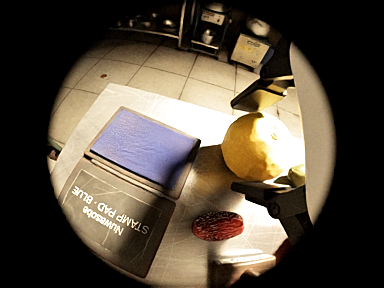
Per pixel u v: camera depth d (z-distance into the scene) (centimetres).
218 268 8.9
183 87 140.8
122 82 131.2
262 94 9.4
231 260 9.8
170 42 181.7
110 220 10.0
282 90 8.9
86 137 13.4
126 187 11.4
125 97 16.6
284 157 9.7
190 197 12.6
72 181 10.7
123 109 14.3
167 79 142.7
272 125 10.6
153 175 11.8
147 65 149.1
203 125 16.6
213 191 13.2
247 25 132.6
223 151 12.4
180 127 15.9
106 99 16.0
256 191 8.1
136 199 11.1
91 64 138.5
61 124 99.9
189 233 11.2
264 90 8.9
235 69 174.2
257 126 10.2
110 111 15.3
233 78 163.4
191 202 12.4
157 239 10.0
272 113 146.8
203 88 145.1
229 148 11.3
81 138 13.3
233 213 11.0
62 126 99.4
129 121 13.8
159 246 10.4
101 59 144.5
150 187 11.7
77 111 108.1
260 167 9.9
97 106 15.4
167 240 10.7
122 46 162.2
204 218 10.3
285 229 6.4
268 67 8.0
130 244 9.5
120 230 9.8
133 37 176.9
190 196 12.6
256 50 150.9
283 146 9.8
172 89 136.9
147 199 11.3
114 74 135.0
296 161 16.6
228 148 11.5
